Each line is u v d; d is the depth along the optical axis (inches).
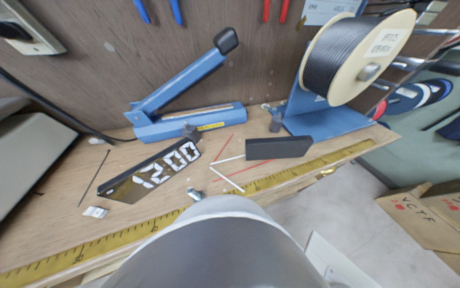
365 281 8.80
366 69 7.08
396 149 37.04
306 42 13.19
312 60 8.45
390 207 34.63
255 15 9.92
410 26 6.12
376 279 26.35
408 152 34.84
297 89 11.55
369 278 8.91
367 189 40.83
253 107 16.92
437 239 27.63
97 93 10.07
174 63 10.40
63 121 10.69
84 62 8.52
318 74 8.36
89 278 15.90
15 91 8.39
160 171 8.05
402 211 32.31
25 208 7.41
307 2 10.48
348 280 8.82
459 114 26.19
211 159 10.41
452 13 8.80
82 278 15.84
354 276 8.96
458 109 25.67
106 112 11.37
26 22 6.20
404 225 32.63
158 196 8.13
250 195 8.35
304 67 9.20
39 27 6.69
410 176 35.79
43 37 6.74
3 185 6.83
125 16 7.67
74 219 7.08
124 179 6.50
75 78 8.95
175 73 10.99
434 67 9.28
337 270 9.16
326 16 11.88
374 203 37.67
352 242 30.74
